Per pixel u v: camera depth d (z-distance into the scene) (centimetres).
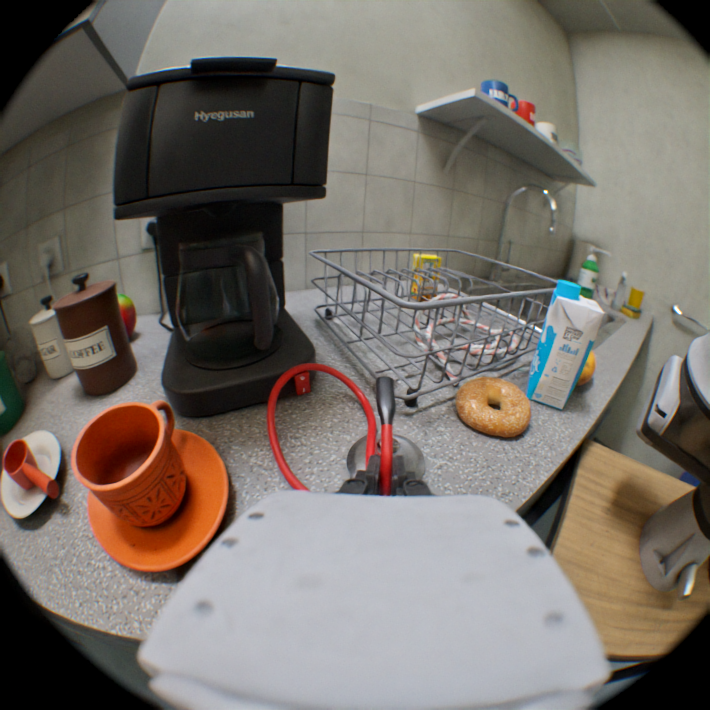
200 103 12.5
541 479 19.2
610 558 13.2
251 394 25.3
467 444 23.8
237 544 5.0
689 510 8.6
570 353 24.9
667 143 49.4
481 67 56.6
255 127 16.0
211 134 14.4
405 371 35.1
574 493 22.5
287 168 19.0
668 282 75.6
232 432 22.8
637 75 40.2
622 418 105.8
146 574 8.1
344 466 21.0
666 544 8.8
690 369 10.4
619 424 107.4
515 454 22.3
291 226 56.5
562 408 27.7
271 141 17.2
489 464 21.4
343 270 31.0
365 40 40.7
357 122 51.8
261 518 6.7
